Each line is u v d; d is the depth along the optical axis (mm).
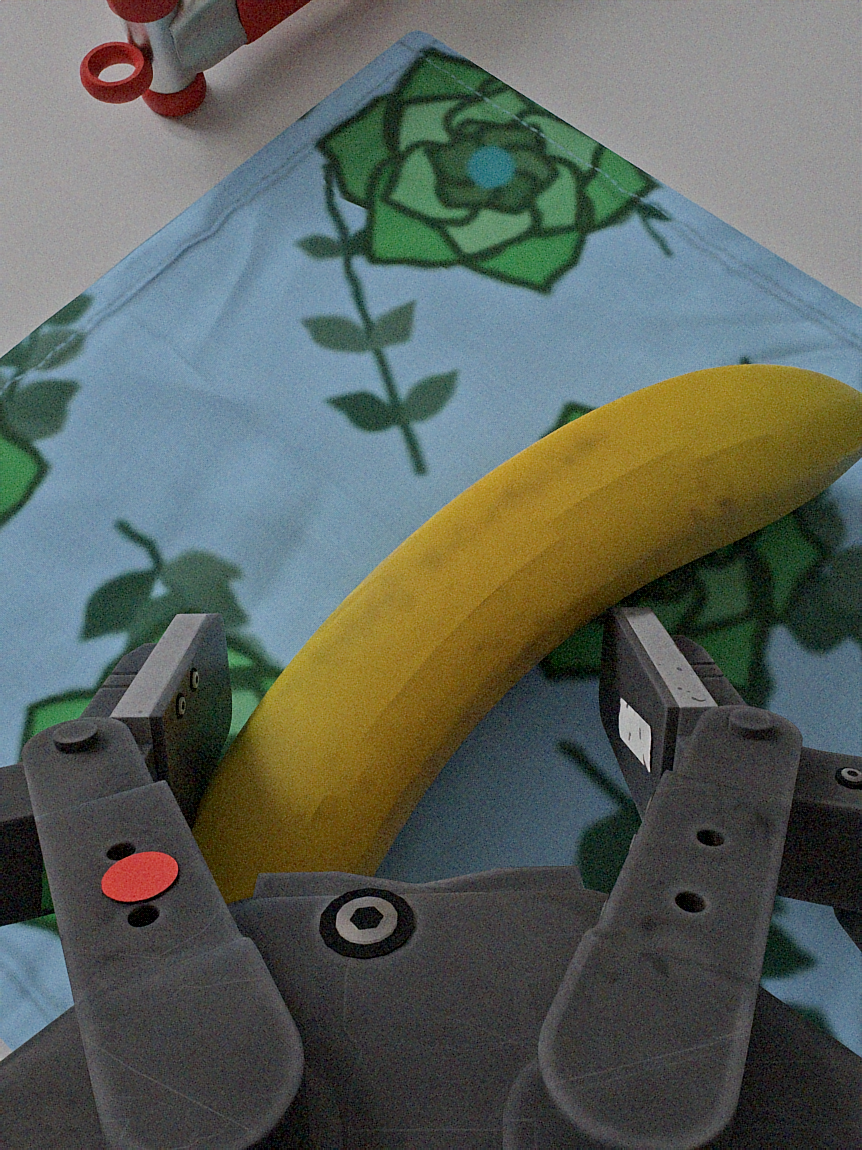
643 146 204
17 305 188
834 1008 140
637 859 73
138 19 183
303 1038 63
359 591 134
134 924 68
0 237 194
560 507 136
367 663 128
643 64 214
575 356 183
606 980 58
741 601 164
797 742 100
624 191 199
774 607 164
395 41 216
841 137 206
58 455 174
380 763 125
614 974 58
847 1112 58
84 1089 59
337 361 182
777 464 143
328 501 171
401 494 171
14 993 140
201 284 189
